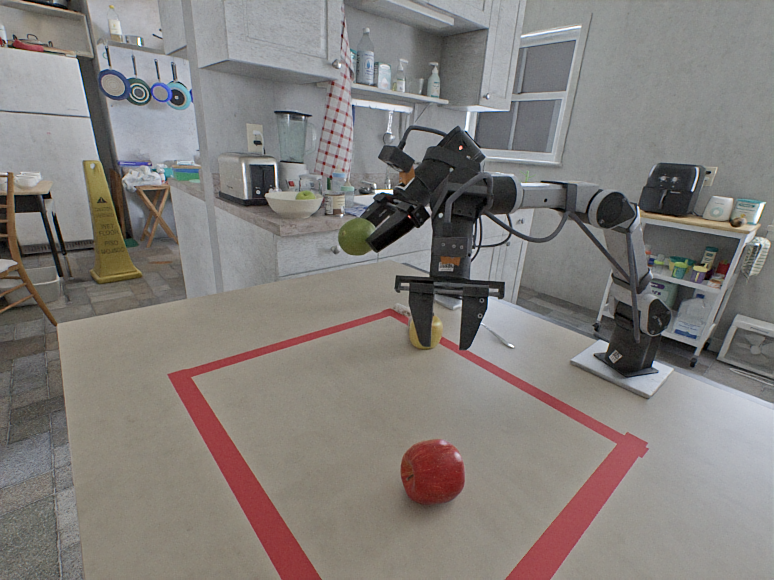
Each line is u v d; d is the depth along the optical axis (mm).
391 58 1992
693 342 2278
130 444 538
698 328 2276
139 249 3882
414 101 2120
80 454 517
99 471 493
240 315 940
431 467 447
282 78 1572
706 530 467
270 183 1472
